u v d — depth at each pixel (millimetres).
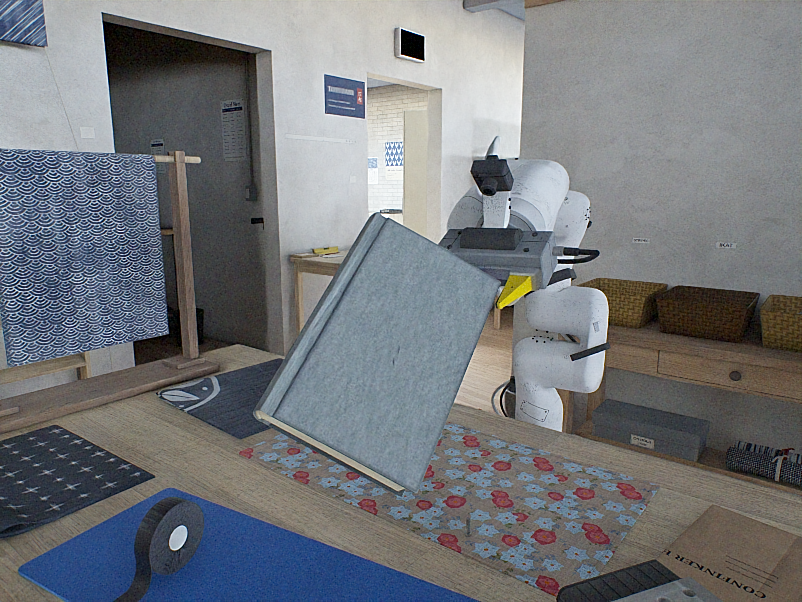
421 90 9091
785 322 1892
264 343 4416
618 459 987
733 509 835
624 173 2531
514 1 4745
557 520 804
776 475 2084
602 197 2606
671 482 911
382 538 767
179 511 689
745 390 1937
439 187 5026
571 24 2573
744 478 2155
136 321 1326
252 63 4009
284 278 3765
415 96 9178
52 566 705
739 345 1982
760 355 1866
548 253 598
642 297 2163
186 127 4612
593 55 2535
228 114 4256
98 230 1236
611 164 2559
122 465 956
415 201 5573
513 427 1118
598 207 2624
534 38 2686
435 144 4984
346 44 3940
